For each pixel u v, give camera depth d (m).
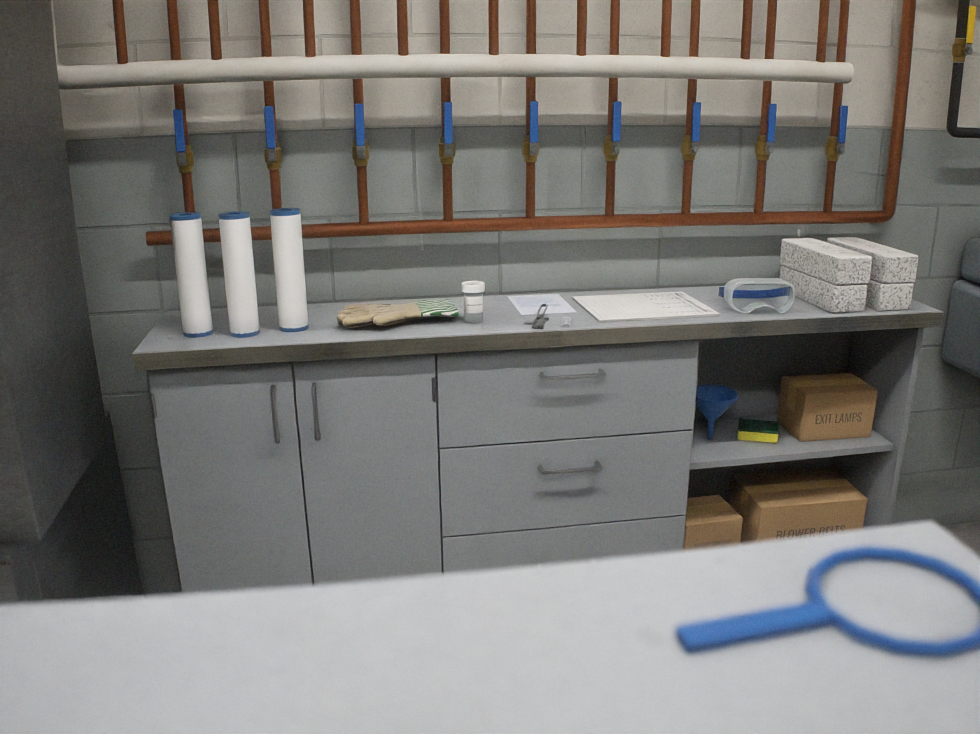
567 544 1.936
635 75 1.782
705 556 0.741
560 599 0.681
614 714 0.550
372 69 1.683
